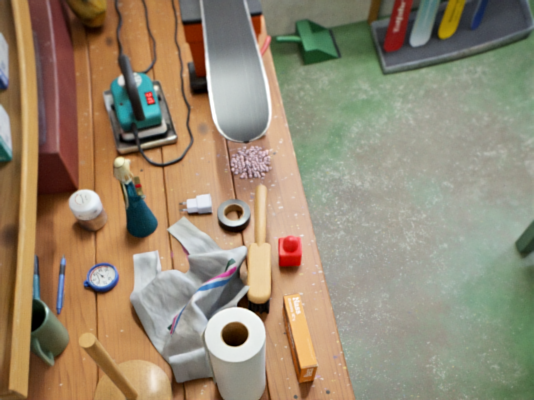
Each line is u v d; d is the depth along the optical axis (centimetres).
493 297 187.5
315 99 235.7
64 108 100.7
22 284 62.1
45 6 107.1
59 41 108.0
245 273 92.0
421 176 213.9
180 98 112.4
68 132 100.4
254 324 64.6
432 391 171.9
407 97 234.5
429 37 245.6
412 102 233.1
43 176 96.3
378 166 217.0
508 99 230.8
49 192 100.3
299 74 243.2
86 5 115.7
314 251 93.8
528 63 238.3
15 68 79.9
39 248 95.3
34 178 72.3
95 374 83.8
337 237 201.1
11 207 68.7
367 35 253.0
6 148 71.1
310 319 87.5
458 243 198.5
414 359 177.2
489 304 186.2
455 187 210.9
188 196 100.2
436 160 217.6
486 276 191.5
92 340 60.2
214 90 91.2
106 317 88.5
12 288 63.0
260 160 103.5
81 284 91.6
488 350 178.1
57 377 83.7
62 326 84.1
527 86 233.0
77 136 106.8
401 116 229.5
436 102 232.5
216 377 73.0
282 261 90.4
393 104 232.9
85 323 88.0
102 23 120.2
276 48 251.4
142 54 118.7
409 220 204.0
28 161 71.1
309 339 78.3
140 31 121.8
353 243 199.7
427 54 243.9
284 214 97.8
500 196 208.1
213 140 106.7
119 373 70.3
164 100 111.6
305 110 232.8
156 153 105.4
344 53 248.5
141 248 94.9
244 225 95.3
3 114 74.0
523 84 233.6
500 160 216.4
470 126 225.4
